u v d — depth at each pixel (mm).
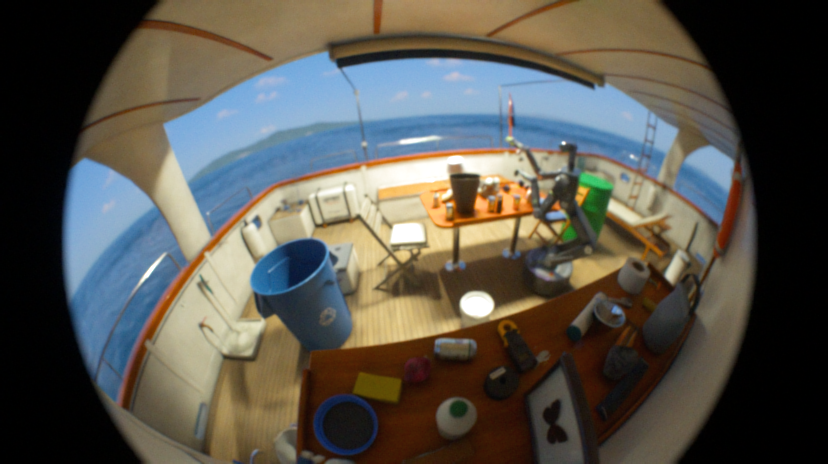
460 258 2394
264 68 843
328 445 354
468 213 1706
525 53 958
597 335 507
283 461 571
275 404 1083
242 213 2192
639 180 2647
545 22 511
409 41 898
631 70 559
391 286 2136
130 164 400
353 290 2083
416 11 596
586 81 1136
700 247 1161
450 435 315
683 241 1569
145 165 555
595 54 640
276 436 858
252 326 1692
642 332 430
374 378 511
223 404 951
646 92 756
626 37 258
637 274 553
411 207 3185
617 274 709
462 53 1047
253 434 817
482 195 1969
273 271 1471
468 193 1607
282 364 1401
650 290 558
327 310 1362
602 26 302
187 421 538
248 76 840
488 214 1662
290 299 1116
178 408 531
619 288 641
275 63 846
